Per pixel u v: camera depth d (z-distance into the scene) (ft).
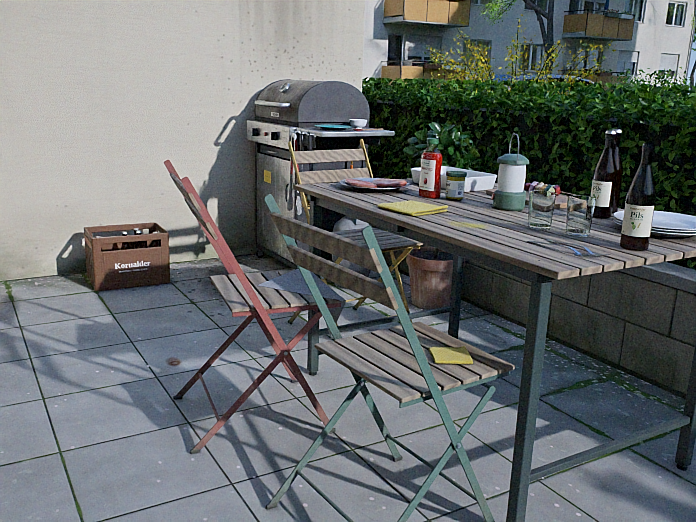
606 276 9.287
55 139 12.043
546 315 5.130
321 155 10.037
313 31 14.032
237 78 13.455
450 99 13.352
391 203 6.948
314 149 12.195
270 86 13.343
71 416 7.459
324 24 14.118
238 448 6.923
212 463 6.640
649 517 6.015
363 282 4.646
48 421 7.338
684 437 6.698
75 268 12.754
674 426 6.499
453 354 5.603
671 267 8.705
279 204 12.931
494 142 11.959
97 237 11.823
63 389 8.087
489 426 7.529
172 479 6.357
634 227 5.370
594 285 9.481
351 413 7.724
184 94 13.003
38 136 11.893
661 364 8.692
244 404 7.857
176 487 6.235
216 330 10.116
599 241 5.711
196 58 12.953
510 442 7.205
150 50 12.494
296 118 11.950
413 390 4.973
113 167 12.663
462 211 6.868
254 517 5.845
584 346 9.753
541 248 5.400
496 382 8.646
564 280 9.945
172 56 12.719
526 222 6.410
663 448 7.181
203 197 13.694
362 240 9.605
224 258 7.729
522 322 10.797
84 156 12.358
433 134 10.888
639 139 9.616
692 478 6.642
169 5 12.473
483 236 5.761
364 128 12.213
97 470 6.463
